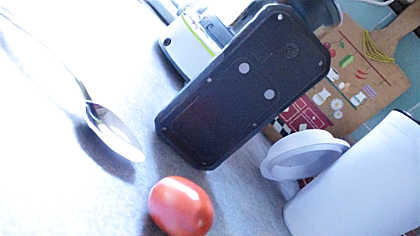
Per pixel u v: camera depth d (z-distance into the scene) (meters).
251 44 0.189
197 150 0.219
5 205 0.104
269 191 0.329
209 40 0.342
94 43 0.252
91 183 0.140
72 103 0.171
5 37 0.168
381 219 0.251
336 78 0.496
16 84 0.149
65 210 0.120
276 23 0.183
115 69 0.247
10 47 0.165
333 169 0.287
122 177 0.159
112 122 0.180
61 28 0.226
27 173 0.119
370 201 0.252
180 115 0.209
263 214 0.270
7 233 0.098
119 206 0.143
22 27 0.167
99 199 0.137
